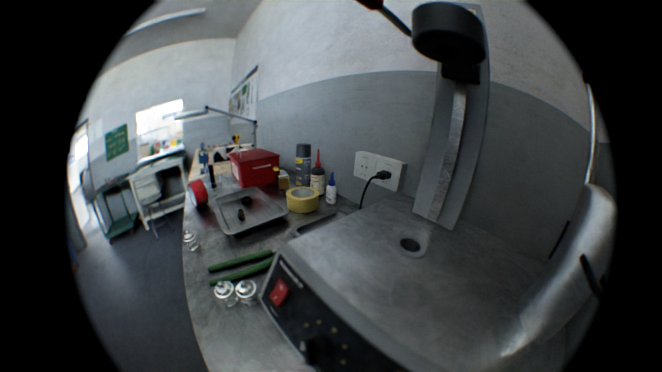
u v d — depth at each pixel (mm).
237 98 1430
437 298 161
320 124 699
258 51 974
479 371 69
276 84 878
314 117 713
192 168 1012
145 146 5010
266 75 951
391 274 196
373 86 464
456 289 169
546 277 85
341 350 134
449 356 96
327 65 558
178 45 826
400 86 403
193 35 839
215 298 246
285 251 218
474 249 240
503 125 244
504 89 202
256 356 173
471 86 177
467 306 144
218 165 1068
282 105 885
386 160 482
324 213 539
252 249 389
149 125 6552
